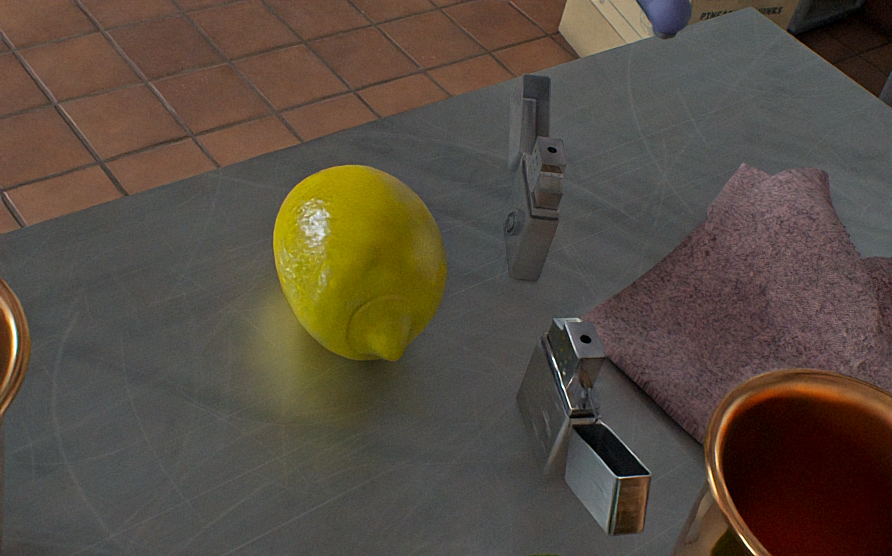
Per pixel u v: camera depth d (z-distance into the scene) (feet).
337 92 6.807
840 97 2.125
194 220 1.567
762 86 2.098
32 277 1.439
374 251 1.331
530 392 1.407
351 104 6.752
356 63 7.051
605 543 1.330
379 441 1.368
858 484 1.163
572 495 1.368
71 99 6.288
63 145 6.018
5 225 5.543
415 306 1.360
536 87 1.700
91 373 1.354
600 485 1.216
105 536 1.211
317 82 6.837
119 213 1.548
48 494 1.232
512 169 1.679
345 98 6.781
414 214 1.382
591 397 1.291
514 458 1.390
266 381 1.397
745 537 0.961
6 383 0.923
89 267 1.470
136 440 1.302
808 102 2.090
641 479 1.190
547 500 1.356
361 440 1.364
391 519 1.295
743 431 1.114
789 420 1.137
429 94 6.975
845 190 1.919
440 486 1.340
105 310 1.425
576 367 1.290
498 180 1.757
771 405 1.110
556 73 1.994
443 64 7.228
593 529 1.340
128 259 1.493
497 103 1.897
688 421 1.465
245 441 1.330
